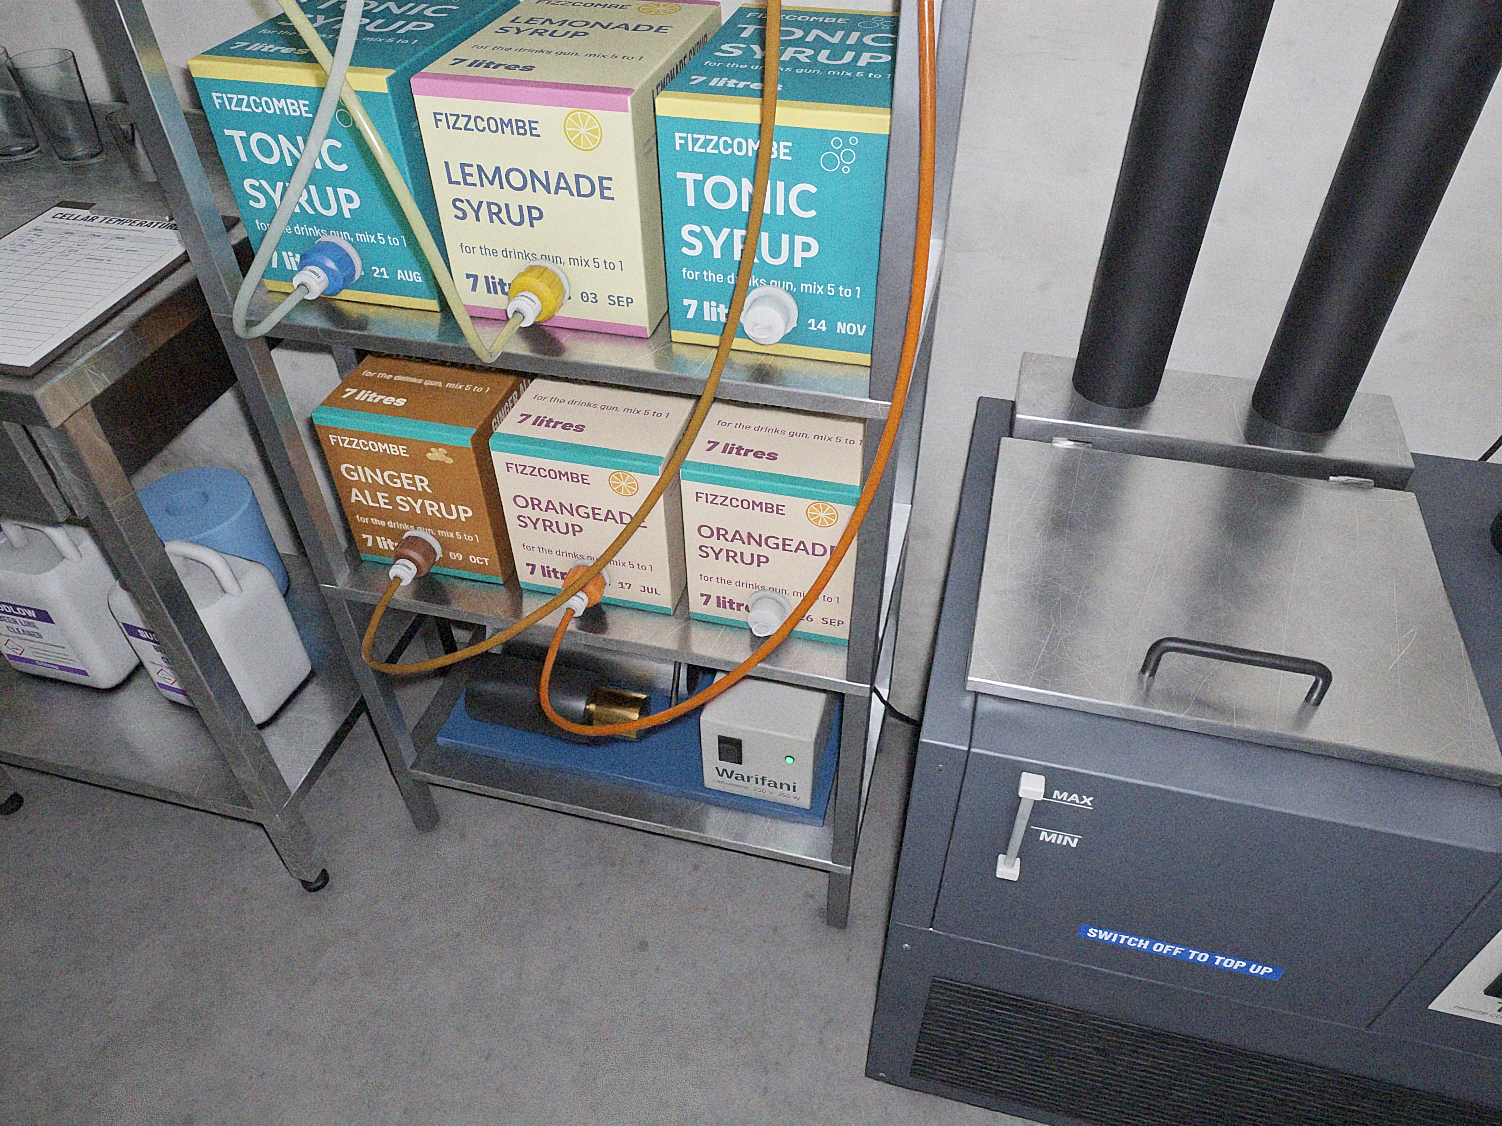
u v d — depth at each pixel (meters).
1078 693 0.831
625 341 0.959
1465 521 1.006
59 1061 1.357
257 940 1.477
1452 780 0.787
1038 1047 1.099
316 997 1.416
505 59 0.884
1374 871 0.788
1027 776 0.810
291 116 0.902
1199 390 1.123
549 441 1.093
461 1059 1.354
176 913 1.510
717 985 1.422
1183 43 0.871
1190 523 0.982
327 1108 1.311
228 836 1.604
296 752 1.467
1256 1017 0.960
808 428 1.105
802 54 0.885
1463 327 1.097
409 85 0.891
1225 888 0.846
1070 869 0.882
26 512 1.035
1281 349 1.041
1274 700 0.824
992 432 1.122
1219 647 0.811
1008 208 1.128
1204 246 1.107
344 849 1.584
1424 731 0.800
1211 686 0.835
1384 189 0.901
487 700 1.454
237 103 0.907
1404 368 1.141
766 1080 1.330
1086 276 1.161
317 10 0.998
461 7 1.000
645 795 1.455
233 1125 1.298
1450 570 0.956
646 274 0.924
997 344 1.244
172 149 0.898
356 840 1.596
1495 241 1.035
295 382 1.566
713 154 0.830
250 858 1.575
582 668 1.512
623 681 1.509
